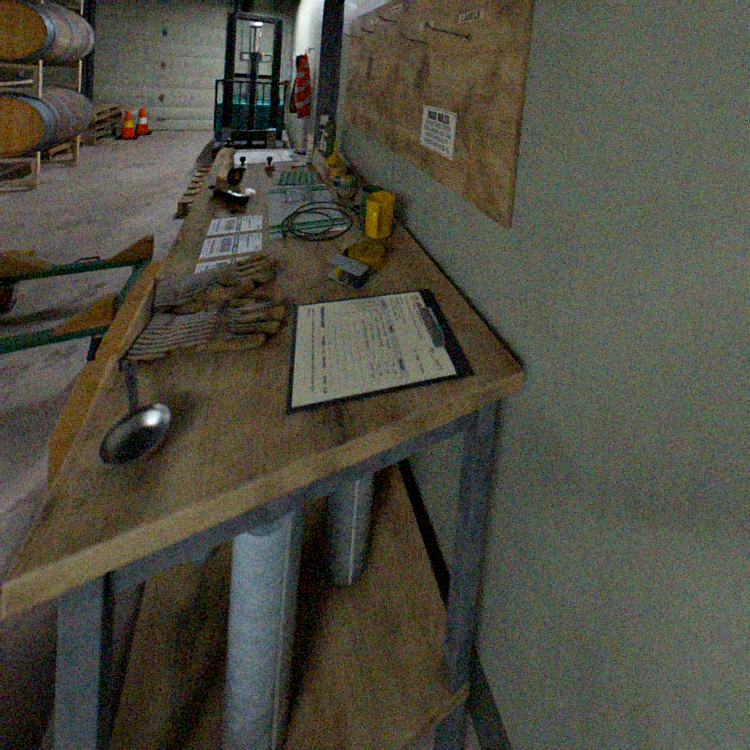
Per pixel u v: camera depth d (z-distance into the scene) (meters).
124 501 0.376
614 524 0.467
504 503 0.661
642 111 0.462
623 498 0.458
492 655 0.668
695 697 0.376
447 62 0.926
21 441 1.144
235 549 0.518
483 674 0.689
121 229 2.550
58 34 3.108
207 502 0.383
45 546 0.338
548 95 0.615
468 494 0.613
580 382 0.525
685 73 0.418
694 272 0.398
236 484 0.400
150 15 5.734
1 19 2.905
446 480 0.850
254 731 0.521
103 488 0.386
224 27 6.221
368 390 0.527
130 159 4.212
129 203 2.996
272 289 0.748
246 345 0.583
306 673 0.637
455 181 0.856
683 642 0.388
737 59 0.373
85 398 1.018
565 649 0.524
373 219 0.963
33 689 0.707
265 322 0.628
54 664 0.738
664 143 0.435
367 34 1.665
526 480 0.613
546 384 0.584
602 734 0.466
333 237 0.998
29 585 0.320
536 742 0.563
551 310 0.583
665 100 0.437
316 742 0.572
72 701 0.368
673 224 0.421
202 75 6.135
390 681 0.636
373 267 0.842
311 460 0.433
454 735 0.639
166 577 0.739
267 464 0.422
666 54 0.439
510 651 0.626
